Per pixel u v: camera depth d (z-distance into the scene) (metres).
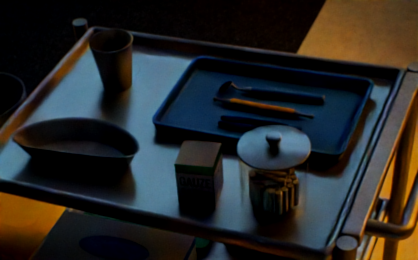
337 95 1.246
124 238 1.345
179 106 1.267
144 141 1.215
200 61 1.332
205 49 1.362
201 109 1.256
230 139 1.177
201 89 1.294
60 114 1.286
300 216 1.066
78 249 1.337
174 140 1.210
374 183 1.053
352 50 2.859
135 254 1.309
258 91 1.259
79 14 3.234
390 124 1.137
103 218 1.386
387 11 3.015
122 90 1.313
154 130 1.233
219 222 1.073
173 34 3.059
